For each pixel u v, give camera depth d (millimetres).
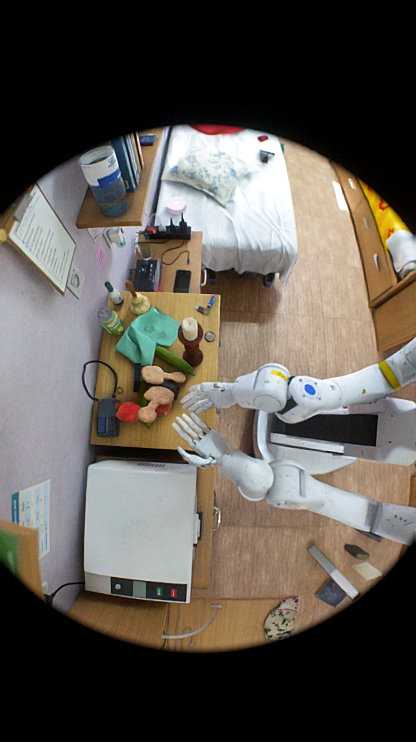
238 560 1421
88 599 656
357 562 1403
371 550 1414
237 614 713
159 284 1023
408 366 521
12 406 452
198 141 1424
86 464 804
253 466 520
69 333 662
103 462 762
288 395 509
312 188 1885
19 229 367
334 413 883
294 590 1382
